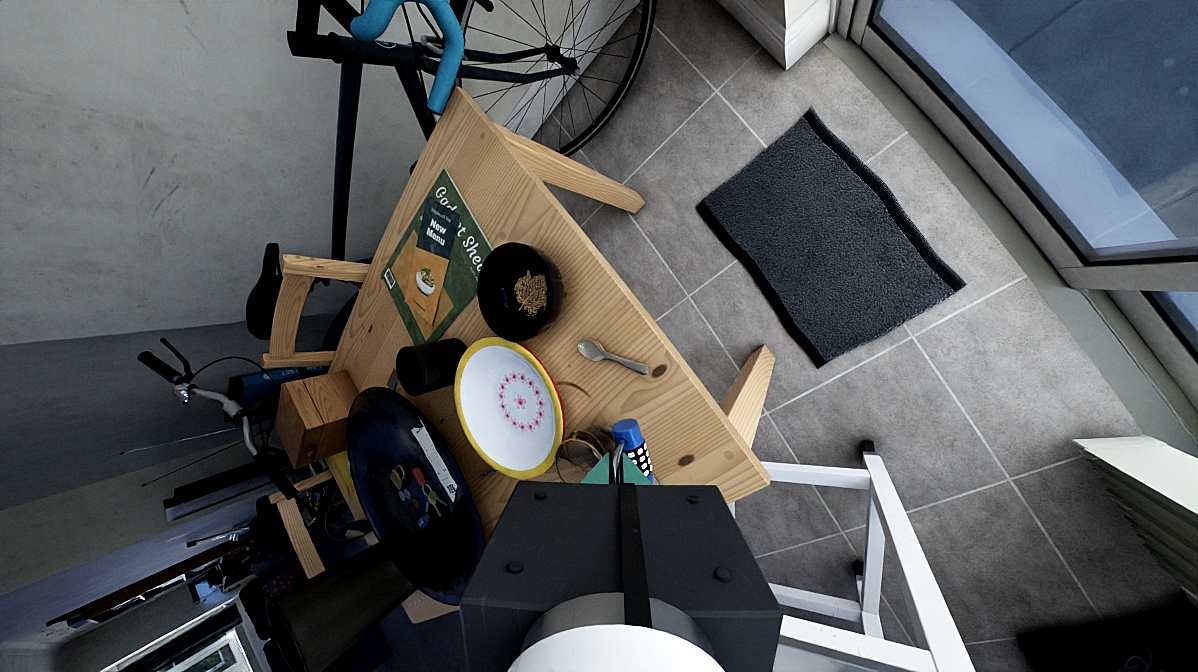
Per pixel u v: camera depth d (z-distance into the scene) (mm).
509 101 1146
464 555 651
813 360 972
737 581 124
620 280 461
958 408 810
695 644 99
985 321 756
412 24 784
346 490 1042
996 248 723
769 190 954
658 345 436
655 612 104
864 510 961
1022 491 762
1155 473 528
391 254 695
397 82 886
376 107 912
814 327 957
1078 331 669
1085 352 669
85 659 4037
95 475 1805
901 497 906
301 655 615
